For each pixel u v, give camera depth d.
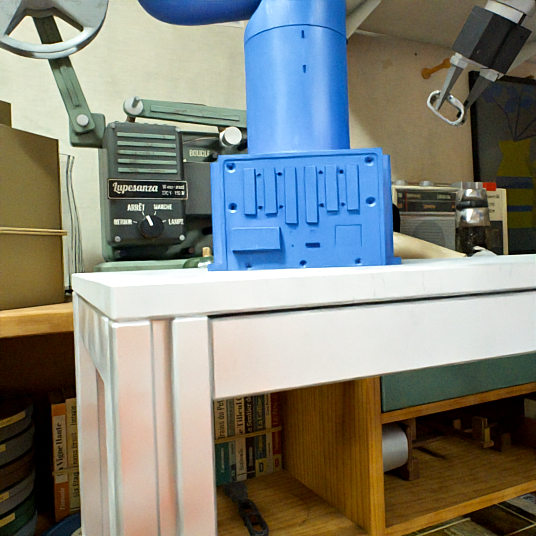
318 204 0.327
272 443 0.880
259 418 0.865
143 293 0.207
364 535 0.672
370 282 0.251
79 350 0.441
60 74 0.657
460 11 1.037
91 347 0.323
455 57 0.849
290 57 0.365
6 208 0.526
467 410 1.182
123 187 0.634
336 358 0.245
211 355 0.221
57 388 0.829
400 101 1.169
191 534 0.214
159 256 0.725
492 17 0.793
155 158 0.650
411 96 1.184
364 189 0.325
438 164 1.217
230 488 0.790
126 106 0.684
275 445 0.882
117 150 0.632
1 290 0.517
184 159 0.737
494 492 0.777
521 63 1.346
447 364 0.274
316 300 0.239
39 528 0.719
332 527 0.693
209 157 0.713
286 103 0.366
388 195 0.347
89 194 0.874
